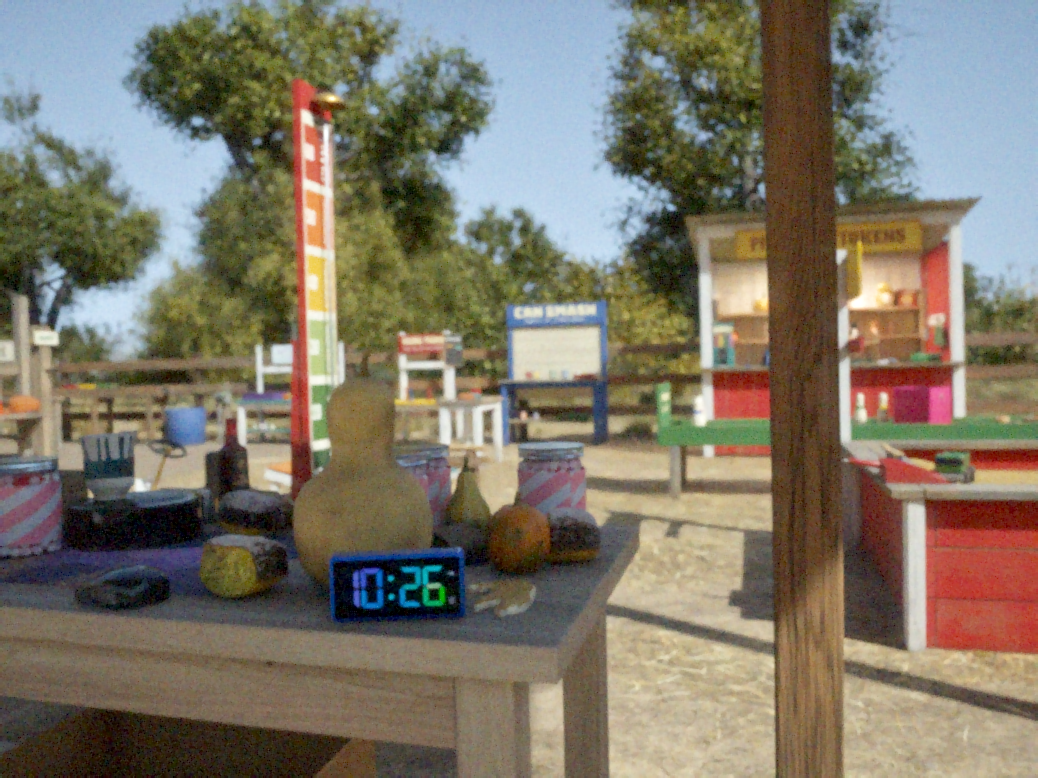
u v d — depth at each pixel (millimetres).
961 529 2659
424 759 2032
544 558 1019
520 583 939
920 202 7556
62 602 934
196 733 1306
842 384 4216
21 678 960
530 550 999
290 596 942
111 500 1274
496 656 763
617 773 1935
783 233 1253
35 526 1171
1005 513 2622
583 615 864
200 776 1306
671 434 5900
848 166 14659
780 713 1270
